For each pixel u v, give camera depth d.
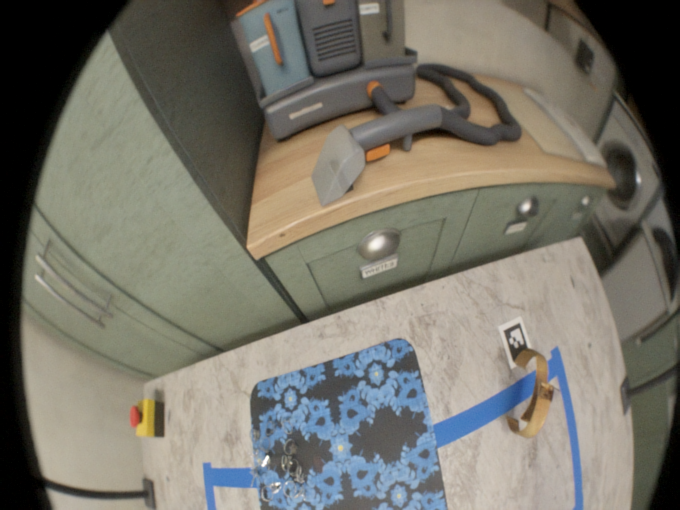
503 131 0.262
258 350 0.320
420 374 0.266
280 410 0.282
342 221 0.301
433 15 0.301
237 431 0.282
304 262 0.376
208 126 0.206
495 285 0.286
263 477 0.253
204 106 0.190
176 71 0.113
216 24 0.174
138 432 0.253
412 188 0.276
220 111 0.239
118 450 0.354
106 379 0.372
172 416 0.310
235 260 0.314
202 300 0.372
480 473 0.210
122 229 0.164
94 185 0.087
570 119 0.295
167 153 0.137
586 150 0.238
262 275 0.368
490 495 0.196
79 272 0.130
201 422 0.296
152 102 0.091
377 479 0.233
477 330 0.270
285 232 0.286
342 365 0.288
